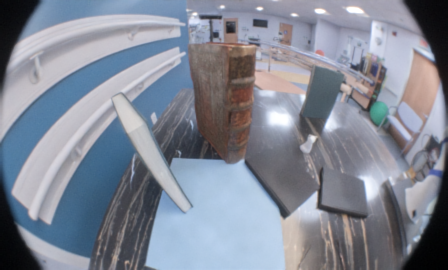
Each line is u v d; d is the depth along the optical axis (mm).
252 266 198
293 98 766
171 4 1060
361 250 140
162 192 341
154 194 336
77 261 176
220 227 274
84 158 442
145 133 149
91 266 123
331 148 446
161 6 893
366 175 322
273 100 735
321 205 274
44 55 130
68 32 178
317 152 437
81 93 403
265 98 752
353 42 2992
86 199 409
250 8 4757
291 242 229
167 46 1242
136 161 423
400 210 127
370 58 1499
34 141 158
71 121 351
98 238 199
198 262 208
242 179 375
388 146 1258
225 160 414
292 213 287
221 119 335
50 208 172
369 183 293
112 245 199
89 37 335
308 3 2326
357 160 383
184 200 272
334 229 224
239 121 314
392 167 303
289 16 5114
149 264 187
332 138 490
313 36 5854
